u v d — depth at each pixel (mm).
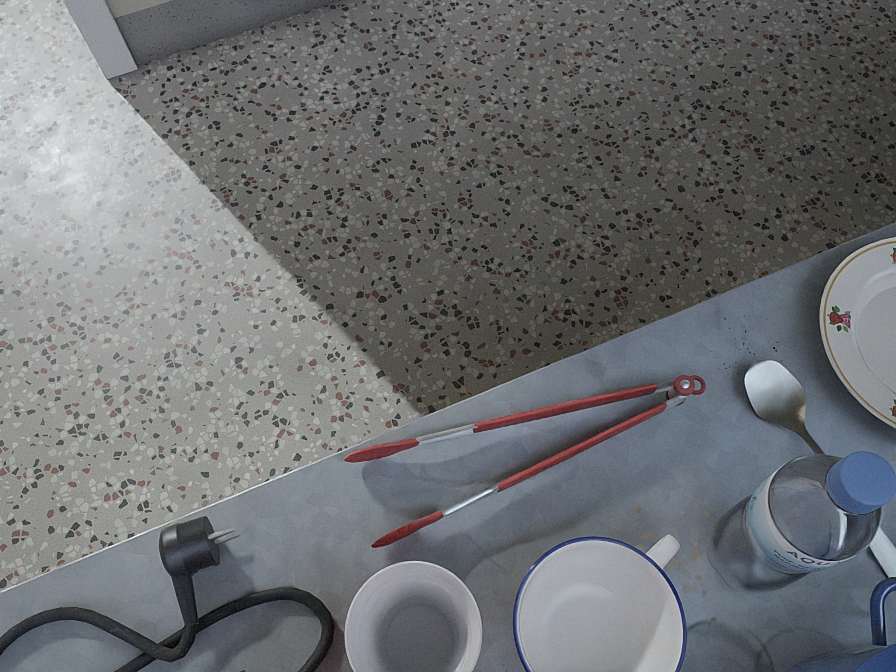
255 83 1550
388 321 1354
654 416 642
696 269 1394
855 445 633
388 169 1473
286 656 572
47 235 1417
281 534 605
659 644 545
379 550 601
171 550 562
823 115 1524
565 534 606
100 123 1512
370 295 1373
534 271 1392
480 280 1385
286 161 1480
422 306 1365
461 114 1523
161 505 1232
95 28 1445
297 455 1263
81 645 574
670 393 637
